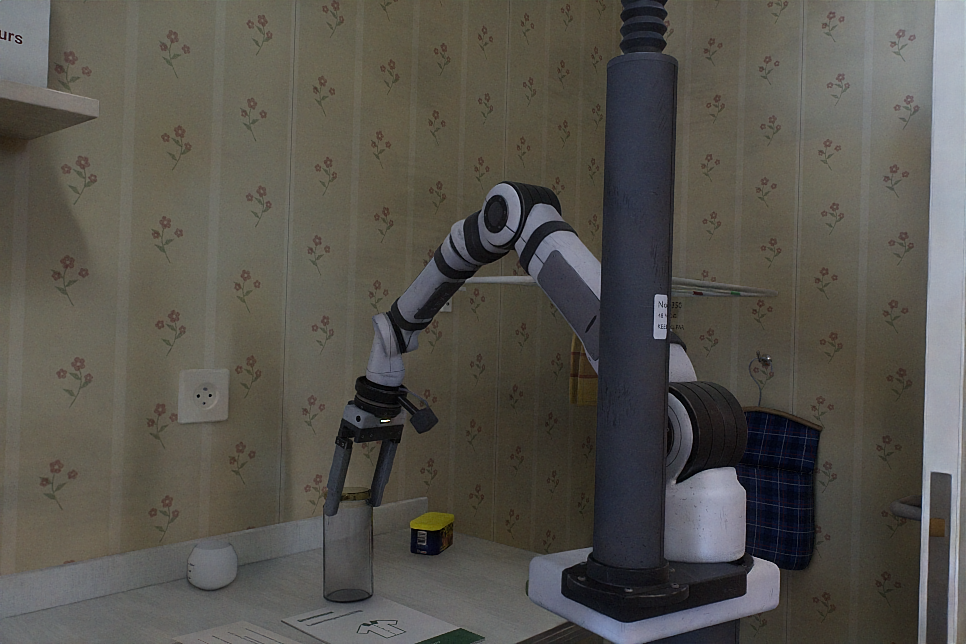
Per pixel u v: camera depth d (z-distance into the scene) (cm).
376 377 106.9
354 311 142.9
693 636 65.3
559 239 81.2
